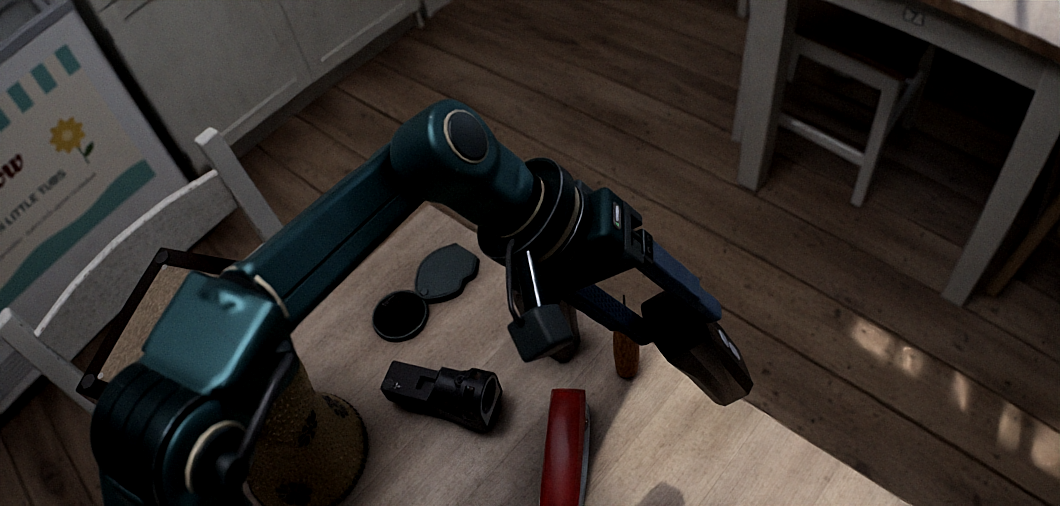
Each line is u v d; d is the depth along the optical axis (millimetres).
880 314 1489
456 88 2211
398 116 2169
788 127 1702
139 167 1657
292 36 2056
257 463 549
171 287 510
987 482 1206
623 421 651
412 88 2249
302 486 609
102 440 249
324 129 2193
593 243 400
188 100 1891
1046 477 1178
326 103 2278
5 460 1578
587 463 624
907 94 1598
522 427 663
